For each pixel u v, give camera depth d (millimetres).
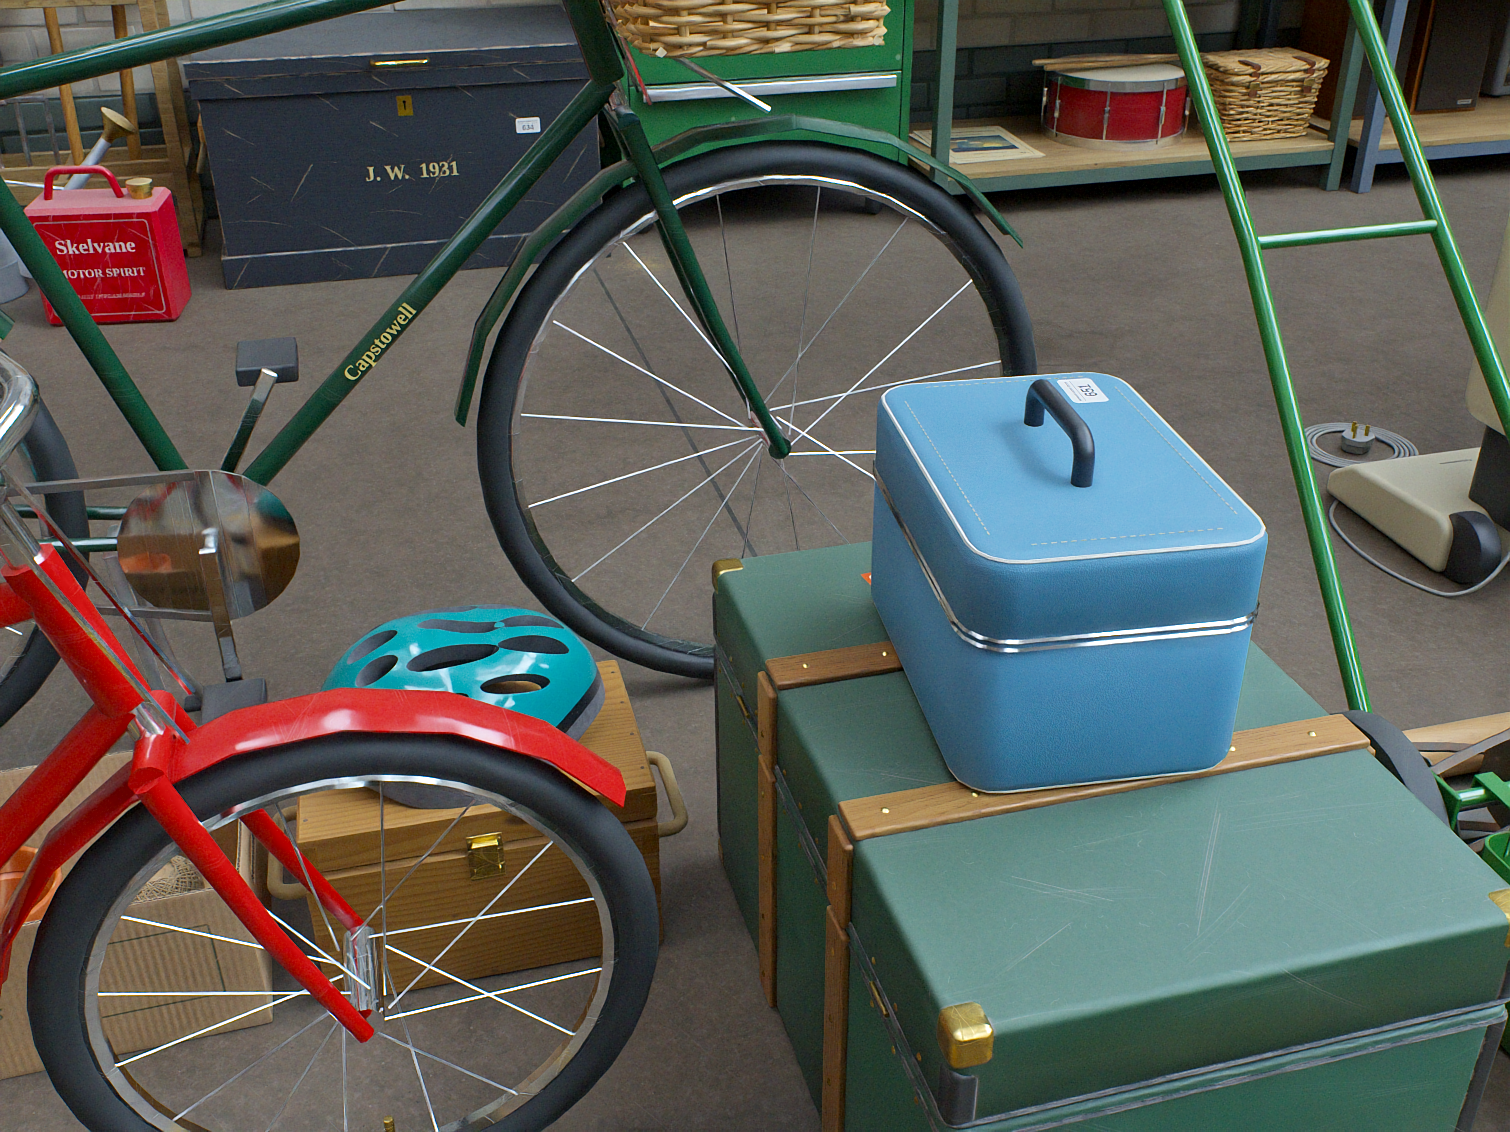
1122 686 1069
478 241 1539
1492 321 2017
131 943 1316
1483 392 2051
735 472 2424
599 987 1199
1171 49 4109
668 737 1794
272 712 1011
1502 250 1989
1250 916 1005
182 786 1010
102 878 1015
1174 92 3710
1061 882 1034
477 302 3131
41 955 1035
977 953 975
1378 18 3866
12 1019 1318
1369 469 2249
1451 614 2037
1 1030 1320
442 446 2513
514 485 1683
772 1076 1347
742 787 1432
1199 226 3586
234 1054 1371
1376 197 3794
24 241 1424
